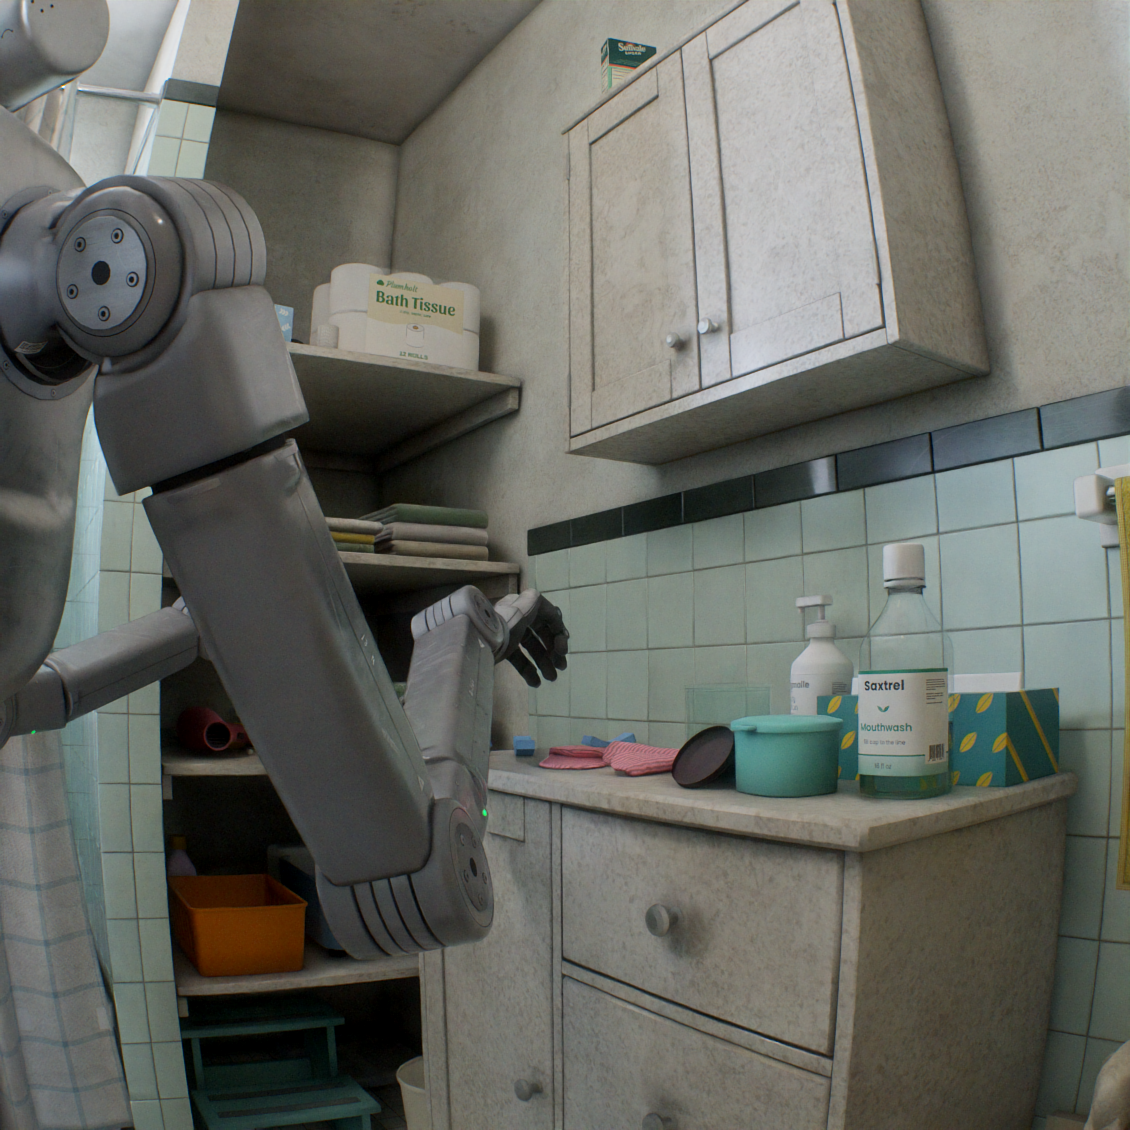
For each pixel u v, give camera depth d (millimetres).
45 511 569
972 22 996
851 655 1156
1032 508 947
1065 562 908
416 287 1838
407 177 2523
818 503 1218
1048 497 930
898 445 1106
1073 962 842
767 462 1309
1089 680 874
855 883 680
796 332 1035
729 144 1147
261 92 2251
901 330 913
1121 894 808
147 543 1436
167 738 1774
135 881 1362
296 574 568
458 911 645
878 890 687
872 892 683
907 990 702
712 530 1390
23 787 1261
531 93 1952
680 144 1223
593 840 969
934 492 1062
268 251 2367
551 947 1025
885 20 1000
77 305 500
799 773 820
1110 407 862
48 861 1273
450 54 2154
